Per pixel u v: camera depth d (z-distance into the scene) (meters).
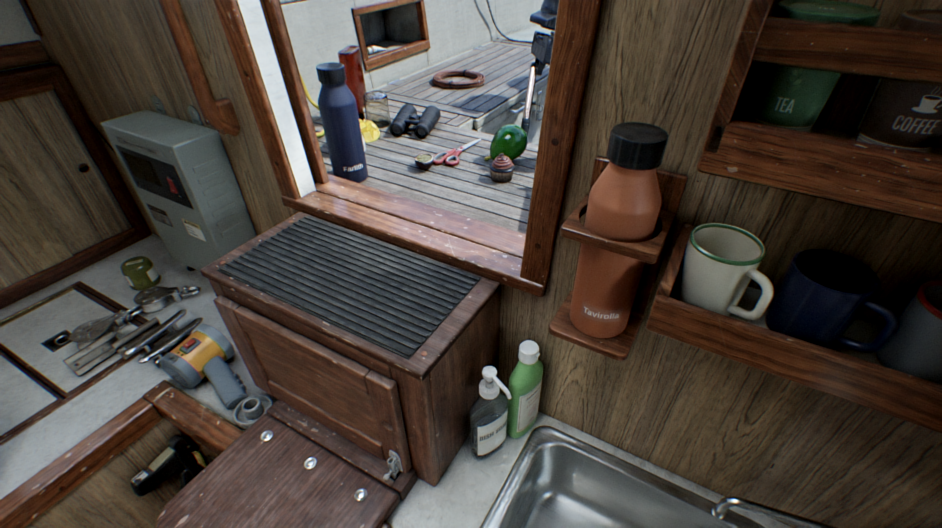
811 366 0.456
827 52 0.333
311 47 1.499
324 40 1.536
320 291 0.729
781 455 0.697
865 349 0.454
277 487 0.777
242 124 0.893
